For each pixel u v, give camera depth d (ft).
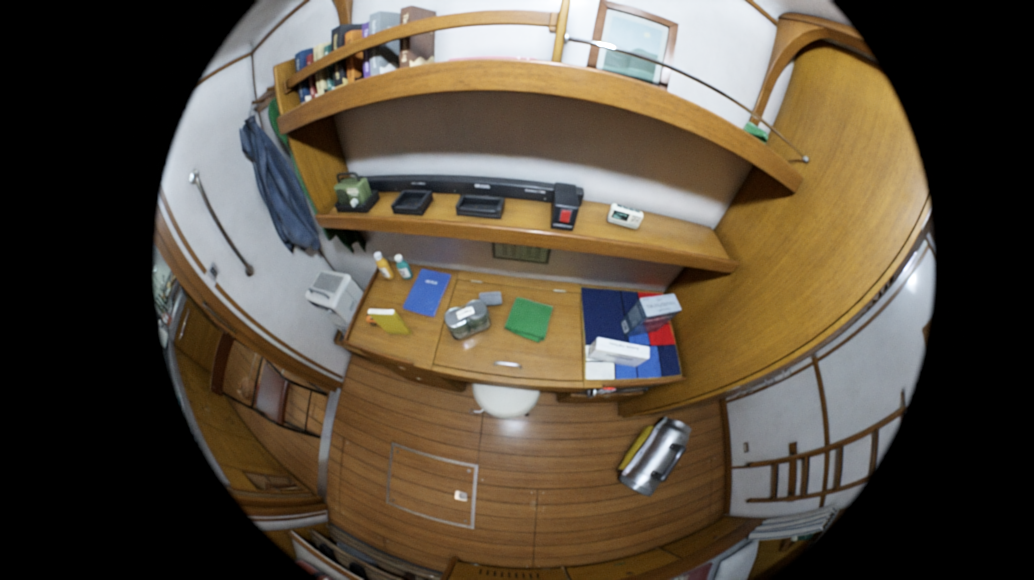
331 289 2.757
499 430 3.767
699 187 2.016
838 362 1.299
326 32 0.594
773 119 1.185
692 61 1.079
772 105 1.080
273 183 1.441
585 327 2.885
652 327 2.736
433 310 2.716
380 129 1.631
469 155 1.943
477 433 3.651
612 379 2.446
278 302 2.005
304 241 2.233
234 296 1.018
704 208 2.210
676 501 2.587
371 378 3.871
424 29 0.692
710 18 0.695
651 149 1.793
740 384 1.563
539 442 3.692
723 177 1.865
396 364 2.619
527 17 0.708
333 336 3.496
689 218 2.347
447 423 3.670
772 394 2.725
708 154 1.713
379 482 2.321
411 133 1.717
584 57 1.238
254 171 1.100
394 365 2.728
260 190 1.323
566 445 3.689
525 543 2.025
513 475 3.148
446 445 3.349
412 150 1.858
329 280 2.855
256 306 1.482
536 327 2.773
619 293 3.309
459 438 3.508
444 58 1.211
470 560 1.483
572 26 1.039
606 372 2.502
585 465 3.399
